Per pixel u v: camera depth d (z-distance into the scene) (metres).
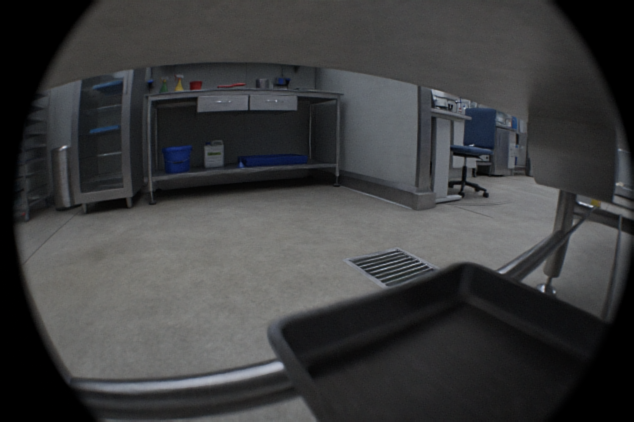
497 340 0.144
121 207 1.943
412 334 0.164
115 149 2.228
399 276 1.043
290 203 2.114
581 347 0.102
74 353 0.428
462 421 0.090
